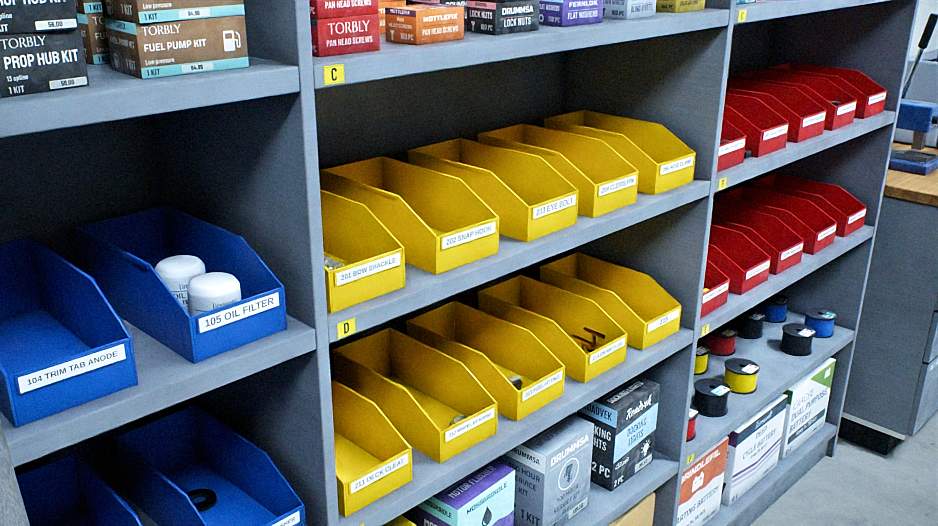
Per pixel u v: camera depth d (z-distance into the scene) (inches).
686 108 71.24
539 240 58.13
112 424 38.64
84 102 34.11
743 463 96.27
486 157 65.54
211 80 37.67
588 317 72.54
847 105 89.35
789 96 88.36
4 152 47.22
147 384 40.08
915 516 102.71
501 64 72.95
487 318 69.40
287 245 45.36
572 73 78.42
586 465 73.00
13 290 46.18
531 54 51.83
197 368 41.52
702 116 70.41
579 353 67.14
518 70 74.64
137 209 53.48
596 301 75.06
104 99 34.63
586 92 77.88
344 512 52.25
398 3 52.09
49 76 34.39
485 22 51.77
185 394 40.93
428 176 58.76
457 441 58.18
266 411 51.78
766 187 103.68
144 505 52.33
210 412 57.41
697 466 88.49
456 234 52.62
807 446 107.69
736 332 100.97
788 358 100.35
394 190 61.79
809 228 92.95
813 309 107.01
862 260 104.18
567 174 63.12
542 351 66.13
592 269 81.39
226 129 46.69
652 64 72.42
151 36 36.95
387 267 49.24
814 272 108.82
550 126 73.50
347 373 63.00
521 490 70.68
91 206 51.40
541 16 56.76
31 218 49.14
